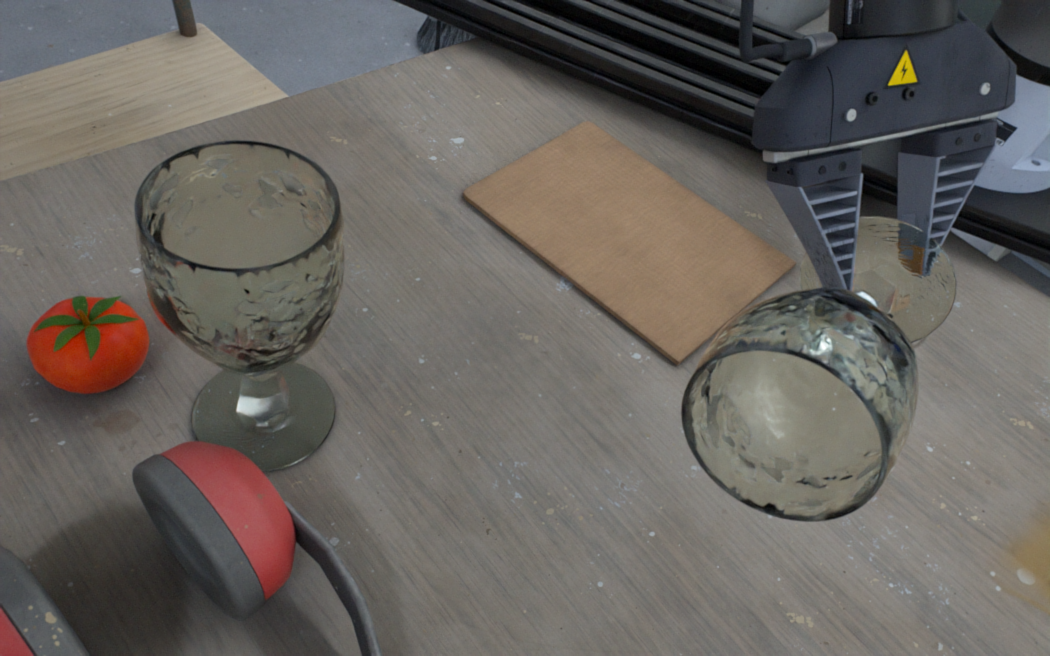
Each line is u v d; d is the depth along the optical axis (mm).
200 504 413
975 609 522
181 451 437
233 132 687
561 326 610
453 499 514
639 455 552
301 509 497
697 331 619
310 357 563
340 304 594
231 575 410
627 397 580
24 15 1914
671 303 633
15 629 371
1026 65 668
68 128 1077
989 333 666
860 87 427
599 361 596
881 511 553
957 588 528
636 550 511
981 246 1895
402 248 635
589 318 619
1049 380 645
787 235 705
